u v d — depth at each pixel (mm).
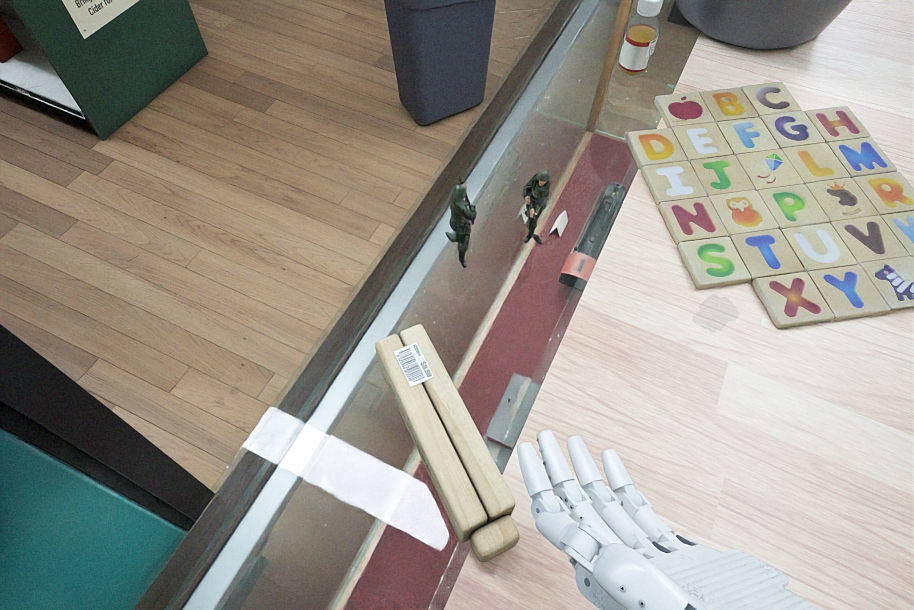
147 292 1692
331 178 1947
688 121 695
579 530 250
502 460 1059
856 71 761
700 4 764
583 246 1324
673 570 273
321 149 2019
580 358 533
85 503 663
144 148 2002
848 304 561
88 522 680
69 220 1827
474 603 425
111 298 1679
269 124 2079
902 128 705
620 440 492
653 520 334
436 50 1838
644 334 548
